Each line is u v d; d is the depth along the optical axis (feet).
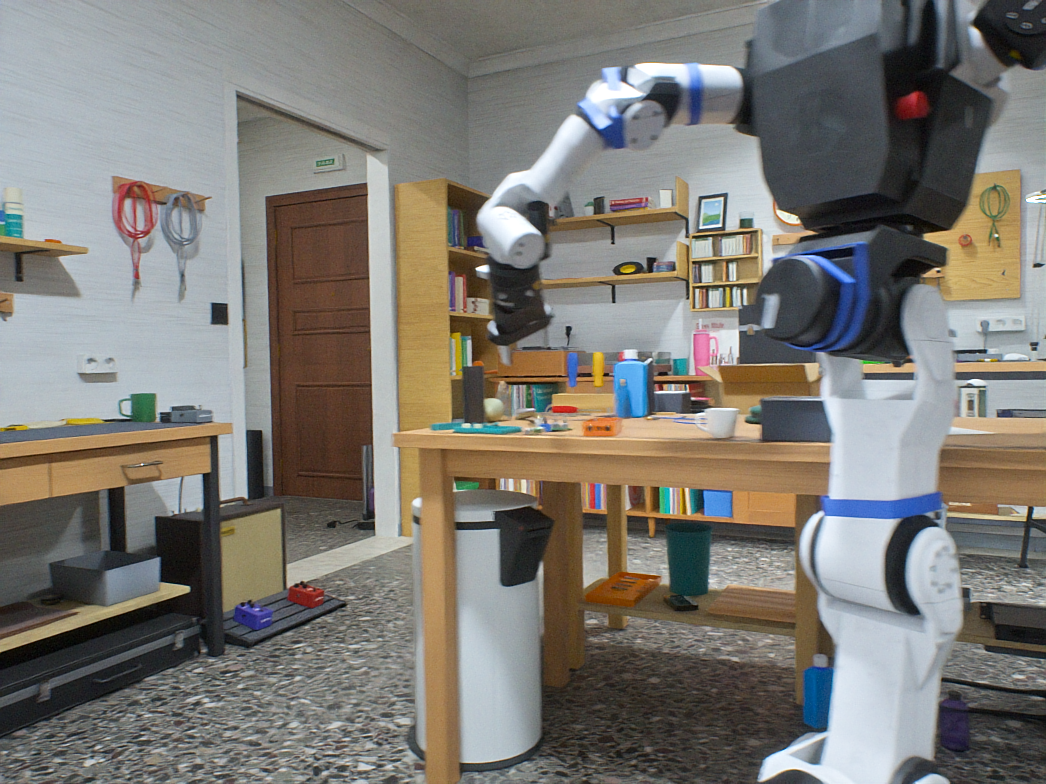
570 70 15.769
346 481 18.504
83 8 9.108
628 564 12.260
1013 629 6.402
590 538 14.128
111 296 9.421
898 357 3.830
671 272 14.145
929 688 3.921
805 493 4.715
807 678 6.724
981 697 7.258
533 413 6.871
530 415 6.839
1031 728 6.637
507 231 4.178
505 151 16.444
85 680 7.437
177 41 10.253
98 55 9.273
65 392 8.917
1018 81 12.561
